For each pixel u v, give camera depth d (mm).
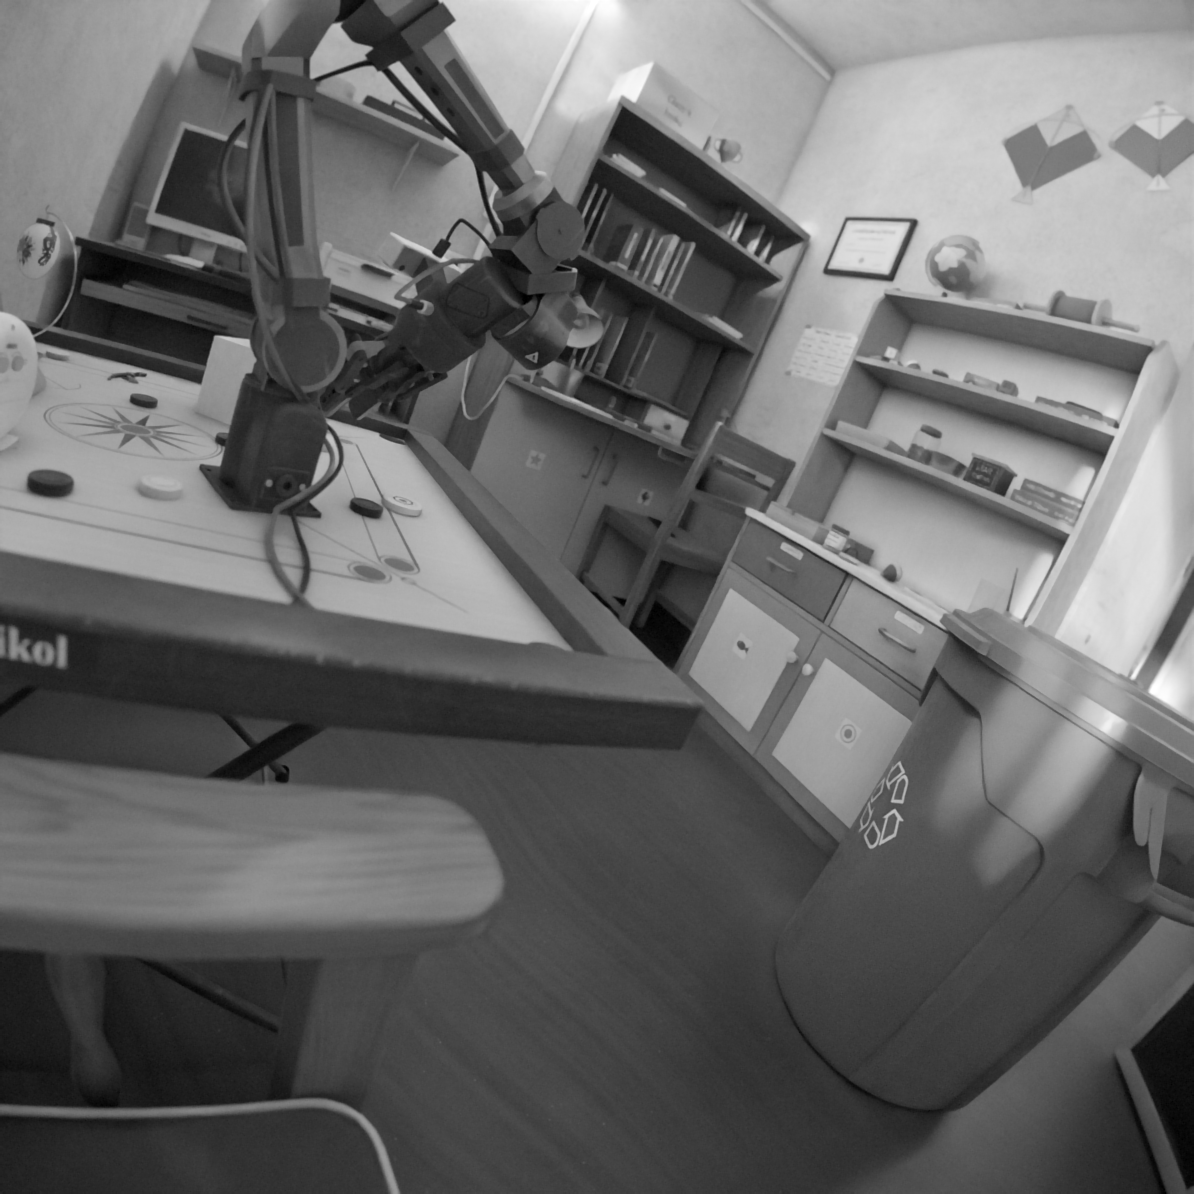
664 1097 727
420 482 728
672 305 2150
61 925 150
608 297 2344
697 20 1944
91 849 176
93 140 1000
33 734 790
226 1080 523
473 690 313
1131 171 1269
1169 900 556
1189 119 1107
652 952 990
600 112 1810
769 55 2129
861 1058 818
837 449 1940
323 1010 255
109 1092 232
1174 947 1652
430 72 380
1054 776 670
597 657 401
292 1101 275
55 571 223
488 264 495
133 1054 491
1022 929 682
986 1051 741
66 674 211
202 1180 208
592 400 2520
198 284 1682
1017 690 731
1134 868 579
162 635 227
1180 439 1336
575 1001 837
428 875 246
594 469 2314
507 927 924
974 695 796
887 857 871
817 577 1652
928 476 1611
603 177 1977
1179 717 662
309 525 456
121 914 163
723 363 2548
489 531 603
